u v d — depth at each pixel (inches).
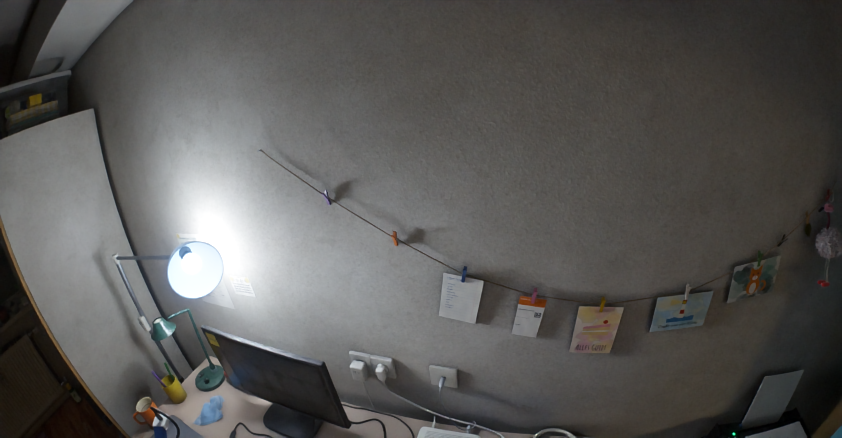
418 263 28.64
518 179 23.34
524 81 20.29
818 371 21.12
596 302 25.88
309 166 27.25
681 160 19.31
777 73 13.73
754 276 20.20
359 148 25.40
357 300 32.48
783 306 20.45
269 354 30.09
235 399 39.05
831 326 18.71
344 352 36.90
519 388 32.46
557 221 23.89
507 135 22.19
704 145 18.29
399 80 22.32
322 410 32.32
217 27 23.31
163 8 23.33
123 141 33.55
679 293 23.43
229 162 29.45
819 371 21.06
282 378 31.53
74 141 29.66
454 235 26.59
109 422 52.43
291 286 34.37
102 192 36.46
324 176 27.30
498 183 23.85
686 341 25.08
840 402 21.00
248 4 21.80
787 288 19.70
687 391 27.48
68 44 22.85
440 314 30.19
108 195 37.72
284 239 31.65
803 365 21.70
